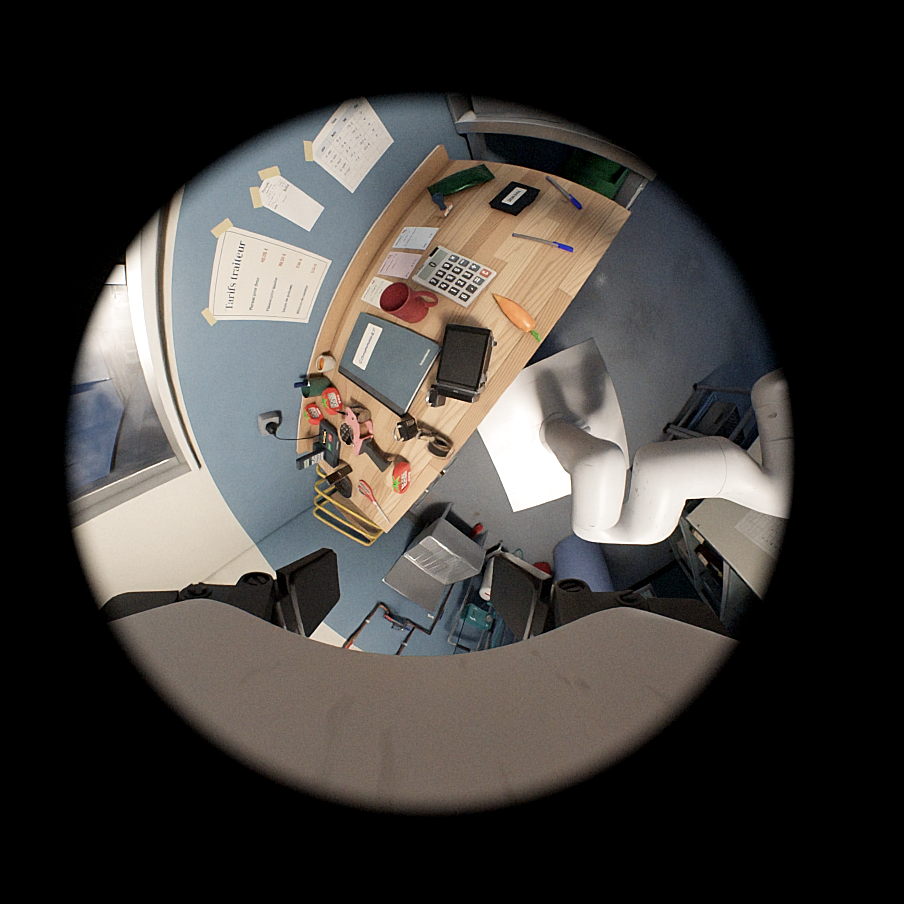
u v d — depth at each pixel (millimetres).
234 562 558
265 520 756
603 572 674
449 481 1452
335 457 648
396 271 328
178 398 146
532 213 128
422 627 923
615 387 683
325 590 56
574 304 613
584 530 197
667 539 613
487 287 277
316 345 462
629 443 729
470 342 261
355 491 712
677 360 339
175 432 158
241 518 555
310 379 492
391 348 407
